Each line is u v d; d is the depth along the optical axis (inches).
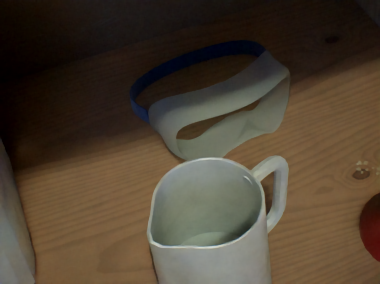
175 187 22.42
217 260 20.13
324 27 34.15
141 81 31.63
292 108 30.68
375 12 33.68
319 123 29.94
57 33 32.55
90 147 30.19
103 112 31.56
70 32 32.76
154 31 34.46
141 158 29.51
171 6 33.77
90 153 29.96
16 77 33.47
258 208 22.23
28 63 33.15
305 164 28.50
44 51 33.00
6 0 30.44
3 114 32.05
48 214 27.96
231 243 19.74
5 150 28.62
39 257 26.61
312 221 26.61
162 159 29.37
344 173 28.01
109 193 28.40
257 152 29.16
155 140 30.13
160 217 22.36
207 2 34.36
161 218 22.51
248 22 34.92
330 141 29.21
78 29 32.81
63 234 27.23
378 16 33.52
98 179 28.95
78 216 27.76
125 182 28.71
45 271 26.17
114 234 27.02
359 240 25.85
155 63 33.48
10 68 32.99
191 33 34.75
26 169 29.67
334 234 26.13
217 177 22.62
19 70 33.25
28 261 24.96
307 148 29.07
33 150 30.37
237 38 34.18
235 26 34.81
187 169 22.12
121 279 25.64
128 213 27.64
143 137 30.31
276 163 22.06
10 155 30.30
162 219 22.67
